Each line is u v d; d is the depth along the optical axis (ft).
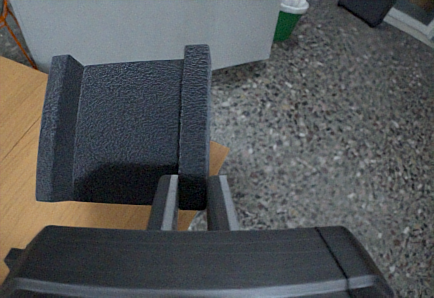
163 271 0.200
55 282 0.176
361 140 4.632
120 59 3.576
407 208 4.091
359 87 5.356
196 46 0.478
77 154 0.532
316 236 0.246
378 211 3.981
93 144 0.532
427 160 4.707
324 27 6.337
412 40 7.156
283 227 3.645
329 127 4.647
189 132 0.459
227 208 0.351
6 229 0.849
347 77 5.445
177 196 0.439
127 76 0.547
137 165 0.523
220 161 1.129
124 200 0.516
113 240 0.227
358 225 3.814
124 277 0.191
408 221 3.972
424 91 5.843
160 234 0.240
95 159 0.529
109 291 0.179
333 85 5.224
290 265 0.212
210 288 0.188
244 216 3.645
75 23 2.835
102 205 0.964
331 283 0.194
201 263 0.211
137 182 0.519
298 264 0.213
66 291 0.175
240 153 4.110
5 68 1.203
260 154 4.155
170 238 0.236
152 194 0.515
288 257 0.221
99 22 2.985
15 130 1.047
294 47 5.636
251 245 0.233
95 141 0.533
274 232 0.251
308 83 5.115
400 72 6.011
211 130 4.231
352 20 6.885
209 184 0.427
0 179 0.933
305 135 4.470
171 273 0.199
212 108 4.442
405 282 3.443
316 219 3.770
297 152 4.278
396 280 3.447
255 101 4.658
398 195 4.189
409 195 4.227
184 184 0.449
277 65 5.226
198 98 0.466
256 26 4.202
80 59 3.260
